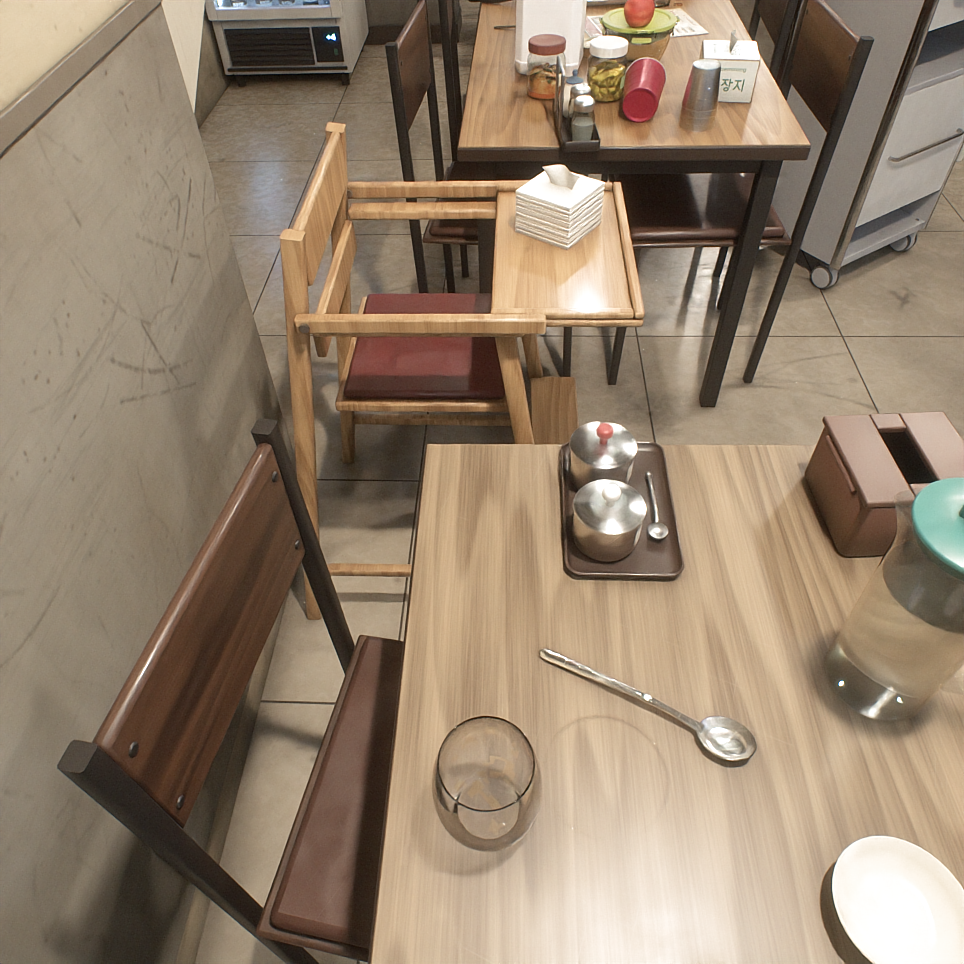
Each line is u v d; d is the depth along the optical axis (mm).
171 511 1087
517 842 624
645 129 1547
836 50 1574
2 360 725
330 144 1220
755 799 641
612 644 745
